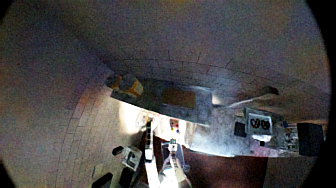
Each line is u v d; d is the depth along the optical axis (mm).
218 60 271
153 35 267
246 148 720
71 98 395
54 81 274
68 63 337
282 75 141
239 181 853
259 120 452
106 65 655
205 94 516
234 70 275
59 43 249
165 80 612
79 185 337
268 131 382
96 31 282
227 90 444
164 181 636
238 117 936
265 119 441
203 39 218
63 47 279
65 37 269
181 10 156
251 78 259
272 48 109
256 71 213
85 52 431
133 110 1327
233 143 834
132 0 151
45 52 193
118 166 1014
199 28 188
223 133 580
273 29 74
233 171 1040
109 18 215
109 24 242
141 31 260
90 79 527
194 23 180
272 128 373
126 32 275
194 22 177
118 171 1012
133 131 1440
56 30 206
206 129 646
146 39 294
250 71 231
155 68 497
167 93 517
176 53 325
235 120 973
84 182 398
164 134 1191
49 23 158
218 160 1301
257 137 654
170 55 349
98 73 591
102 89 667
